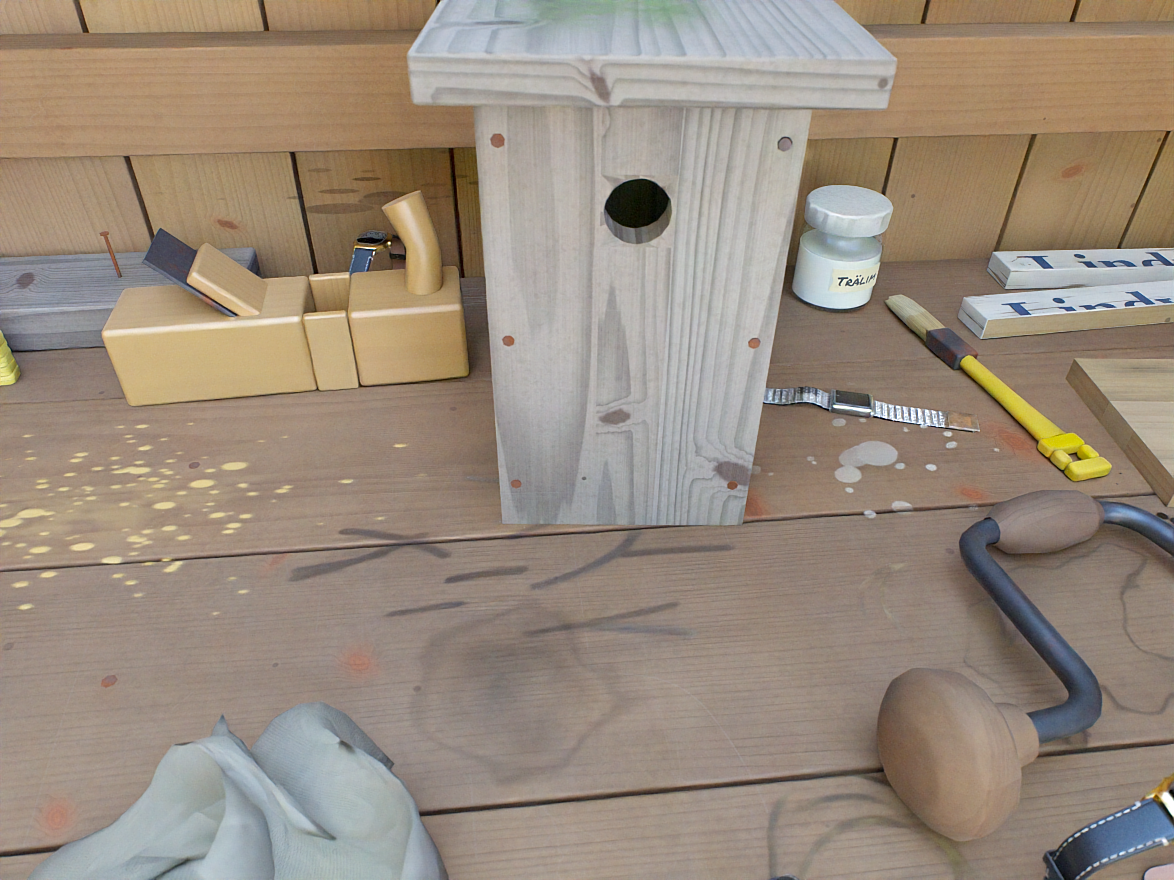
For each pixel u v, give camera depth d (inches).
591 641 16.57
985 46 24.10
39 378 23.42
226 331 21.45
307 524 19.01
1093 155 28.45
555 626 16.85
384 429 21.78
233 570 17.91
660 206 19.57
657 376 16.68
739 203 14.51
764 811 13.90
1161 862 13.33
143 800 12.98
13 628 16.63
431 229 22.10
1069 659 14.78
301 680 15.78
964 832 12.56
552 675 15.94
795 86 11.83
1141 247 30.87
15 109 22.39
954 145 27.75
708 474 18.23
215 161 25.52
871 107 12.02
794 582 17.85
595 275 15.33
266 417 22.11
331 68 22.61
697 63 11.64
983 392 23.45
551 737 14.92
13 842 13.34
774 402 22.81
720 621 17.01
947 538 18.95
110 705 15.30
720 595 17.54
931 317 25.60
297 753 13.24
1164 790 11.63
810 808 13.95
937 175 28.33
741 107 12.02
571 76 11.74
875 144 27.44
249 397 22.80
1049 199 29.28
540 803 14.13
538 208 14.55
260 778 12.10
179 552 18.28
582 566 18.13
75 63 21.88
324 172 26.08
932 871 13.17
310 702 15.41
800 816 13.84
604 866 13.17
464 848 13.36
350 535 18.76
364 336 22.22
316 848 12.58
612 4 14.06
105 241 24.44
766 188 14.35
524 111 13.55
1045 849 13.47
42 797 13.93
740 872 13.12
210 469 20.41
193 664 16.02
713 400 17.04
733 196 14.43
